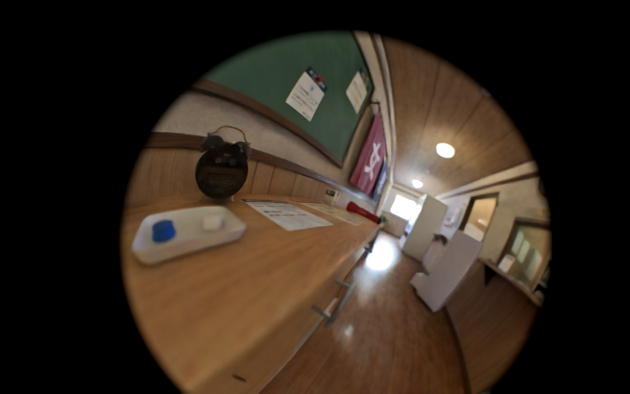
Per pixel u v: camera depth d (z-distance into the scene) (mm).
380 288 1447
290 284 92
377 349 689
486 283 728
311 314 217
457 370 425
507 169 494
